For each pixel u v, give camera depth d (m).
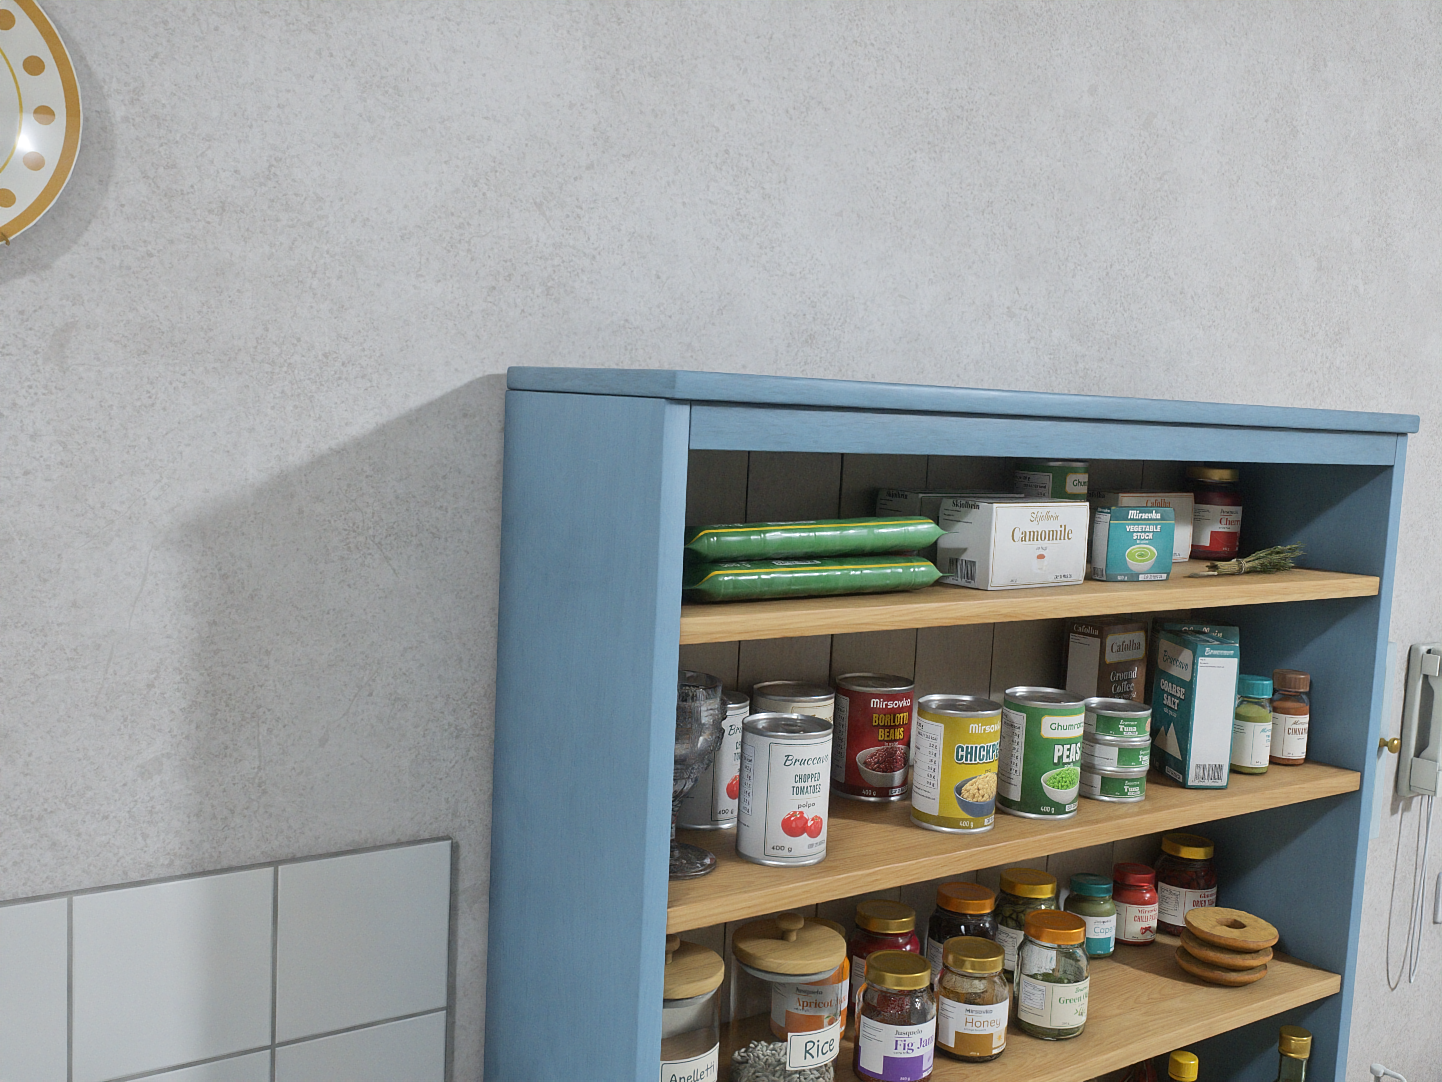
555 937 1.128
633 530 1.018
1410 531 2.031
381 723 1.167
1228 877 1.691
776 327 1.351
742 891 1.080
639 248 1.256
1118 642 1.534
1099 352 1.614
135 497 1.038
